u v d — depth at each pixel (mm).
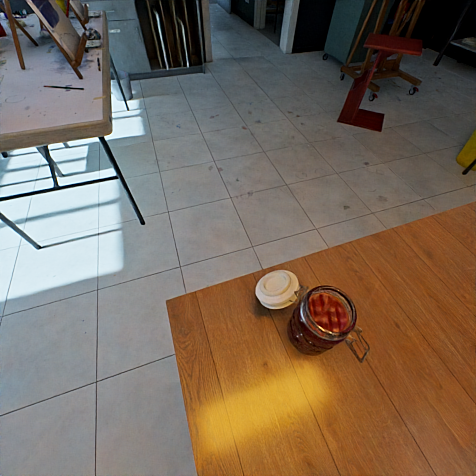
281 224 1565
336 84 2903
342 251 466
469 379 339
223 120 2347
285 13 3314
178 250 1430
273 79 2960
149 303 1233
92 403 978
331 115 2444
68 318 1180
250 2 4209
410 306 402
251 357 352
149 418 952
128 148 2041
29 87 1060
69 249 1421
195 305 397
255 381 334
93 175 1824
